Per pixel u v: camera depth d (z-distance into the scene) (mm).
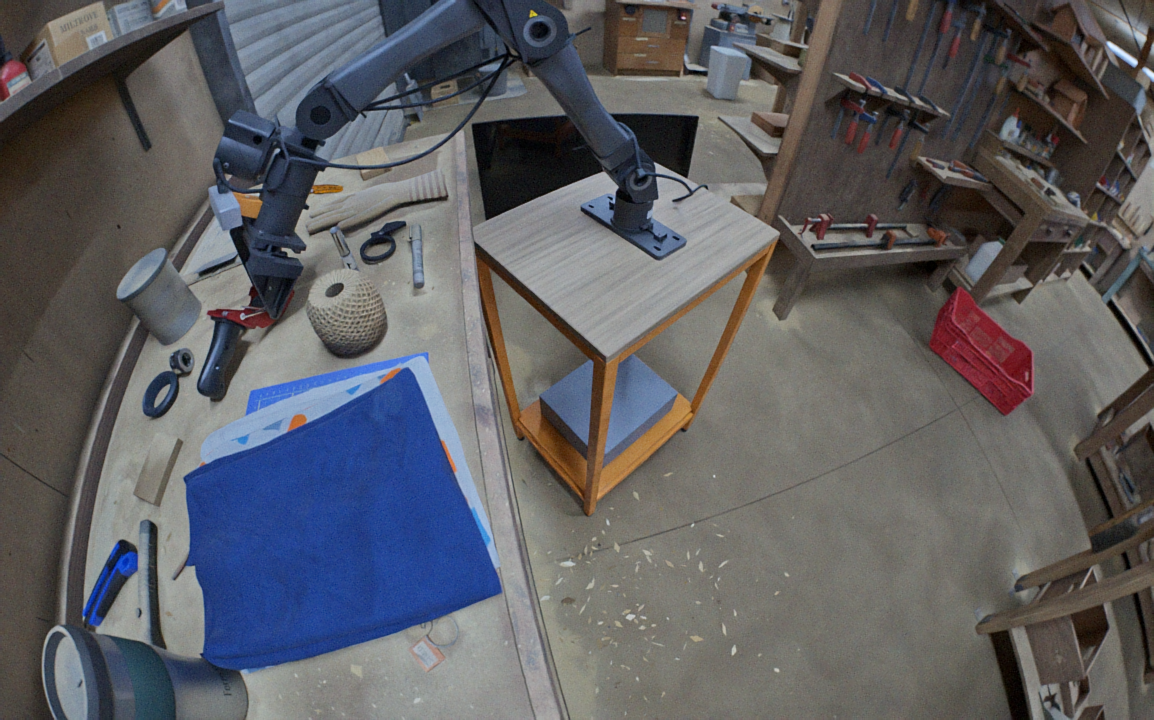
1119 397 1145
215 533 262
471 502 322
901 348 1586
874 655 862
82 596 195
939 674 775
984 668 738
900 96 978
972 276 1644
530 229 662
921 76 985
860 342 1596
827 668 862
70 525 220
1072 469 1149
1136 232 1649
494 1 300
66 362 274
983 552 1003
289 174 358
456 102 3155
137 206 427
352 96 328
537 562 1078
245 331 449
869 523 1125
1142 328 1826
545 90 3367
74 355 292
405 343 441
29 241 189
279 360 422
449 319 463
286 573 255
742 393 1428
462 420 387
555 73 399
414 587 266
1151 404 697
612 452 1052
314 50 1106
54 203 227
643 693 861
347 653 250
